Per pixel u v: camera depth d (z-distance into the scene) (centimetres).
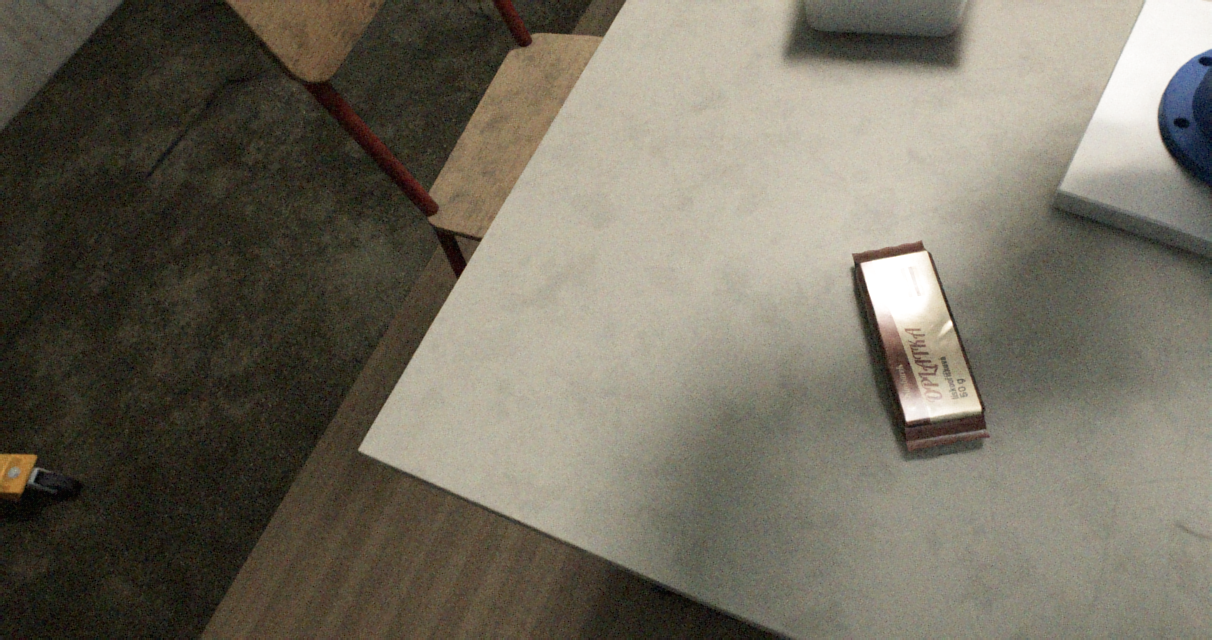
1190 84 45.6
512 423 46.6
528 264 52.0
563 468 44.6
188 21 204.7
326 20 74.0
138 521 133.9
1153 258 43.8
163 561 129.2
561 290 50.5
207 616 123.1
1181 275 43.0
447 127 165.8
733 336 46.5
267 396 141.3
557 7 177.8
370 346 142.2
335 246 155.6
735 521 41.3
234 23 200.0
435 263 148.4
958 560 38.3
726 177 52.3
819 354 44.9
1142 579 36.3
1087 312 43.0
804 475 41.7
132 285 161.6
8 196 184.3
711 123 54.8
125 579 129.0
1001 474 39.8
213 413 141.8
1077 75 50.9
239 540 128.4
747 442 43.2
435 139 164.7
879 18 54.0
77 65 205.3
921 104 52.1
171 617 124.1
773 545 40.3
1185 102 45.1
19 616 129.5
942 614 37.2
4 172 189.2
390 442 47.5
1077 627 35.9
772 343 45.8
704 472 42.9
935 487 40.1
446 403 48.1
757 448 43.0
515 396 47.4
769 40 57.7
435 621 115.7
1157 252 43.9
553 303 50.1
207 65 193.5
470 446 46.4
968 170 48.9
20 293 167.2
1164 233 43.3
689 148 54.1
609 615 111.4
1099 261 44.3
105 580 129.6
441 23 183.2
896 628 37.3
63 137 191.1
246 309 152.3
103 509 136.5
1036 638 36.0
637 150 54.9
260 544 127.3
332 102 78.7
